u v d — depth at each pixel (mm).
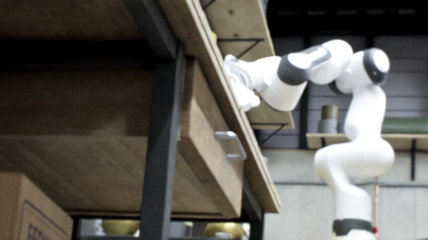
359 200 2665
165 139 1426
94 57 1502
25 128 1553
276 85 2581
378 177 6929
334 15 7452
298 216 6934
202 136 1604
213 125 1707
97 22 1445
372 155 2670
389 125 6790
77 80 1567
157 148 1423
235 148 1965
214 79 1644
